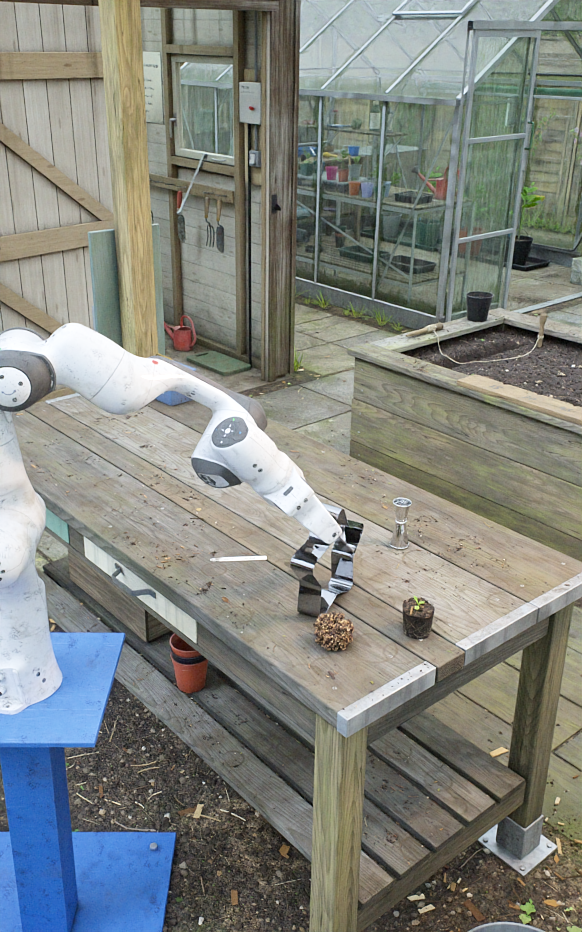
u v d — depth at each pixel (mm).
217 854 2317
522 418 3417
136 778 2543
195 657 2401
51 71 3912
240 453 1602
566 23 6068
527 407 3370
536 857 2318
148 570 1990
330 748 1670
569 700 2872
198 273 5959
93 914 2147
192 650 2498
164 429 2704
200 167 5576
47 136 4003
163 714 2384
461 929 2137
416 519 2213
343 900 1816
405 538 2078
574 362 4078
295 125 4947
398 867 1964
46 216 4104
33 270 4126
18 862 1993
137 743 2667
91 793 2496
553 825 2418
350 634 1726
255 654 1737
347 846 1763
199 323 6097
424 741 2307
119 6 2679
